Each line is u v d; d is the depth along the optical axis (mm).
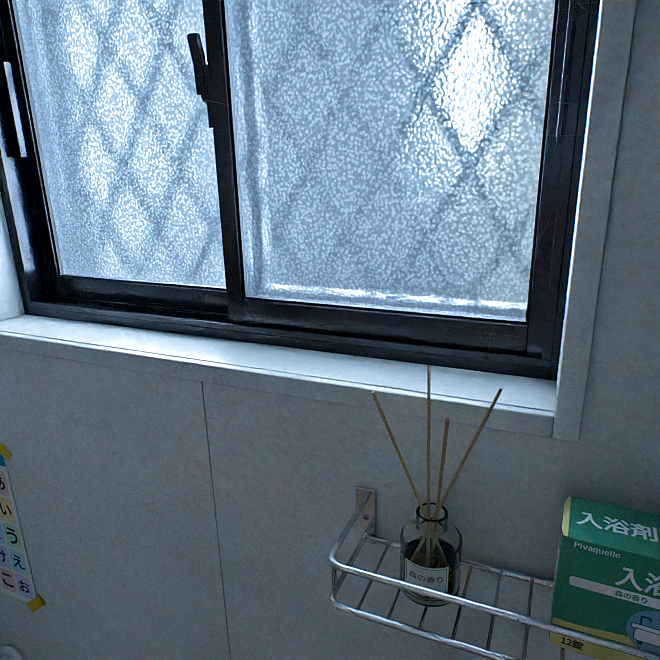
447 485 528
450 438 512
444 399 497
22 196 775
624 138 389
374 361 590
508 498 506
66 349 674
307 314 630
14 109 736
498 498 510
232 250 645
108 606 814
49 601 875
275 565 651
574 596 419
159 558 733
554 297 509
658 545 397
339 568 470
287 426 583
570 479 478
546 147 484
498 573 523
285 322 645
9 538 863
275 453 600
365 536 573
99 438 709
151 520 717
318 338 622
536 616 532
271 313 649
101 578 800
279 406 579
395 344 587
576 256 417
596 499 474
